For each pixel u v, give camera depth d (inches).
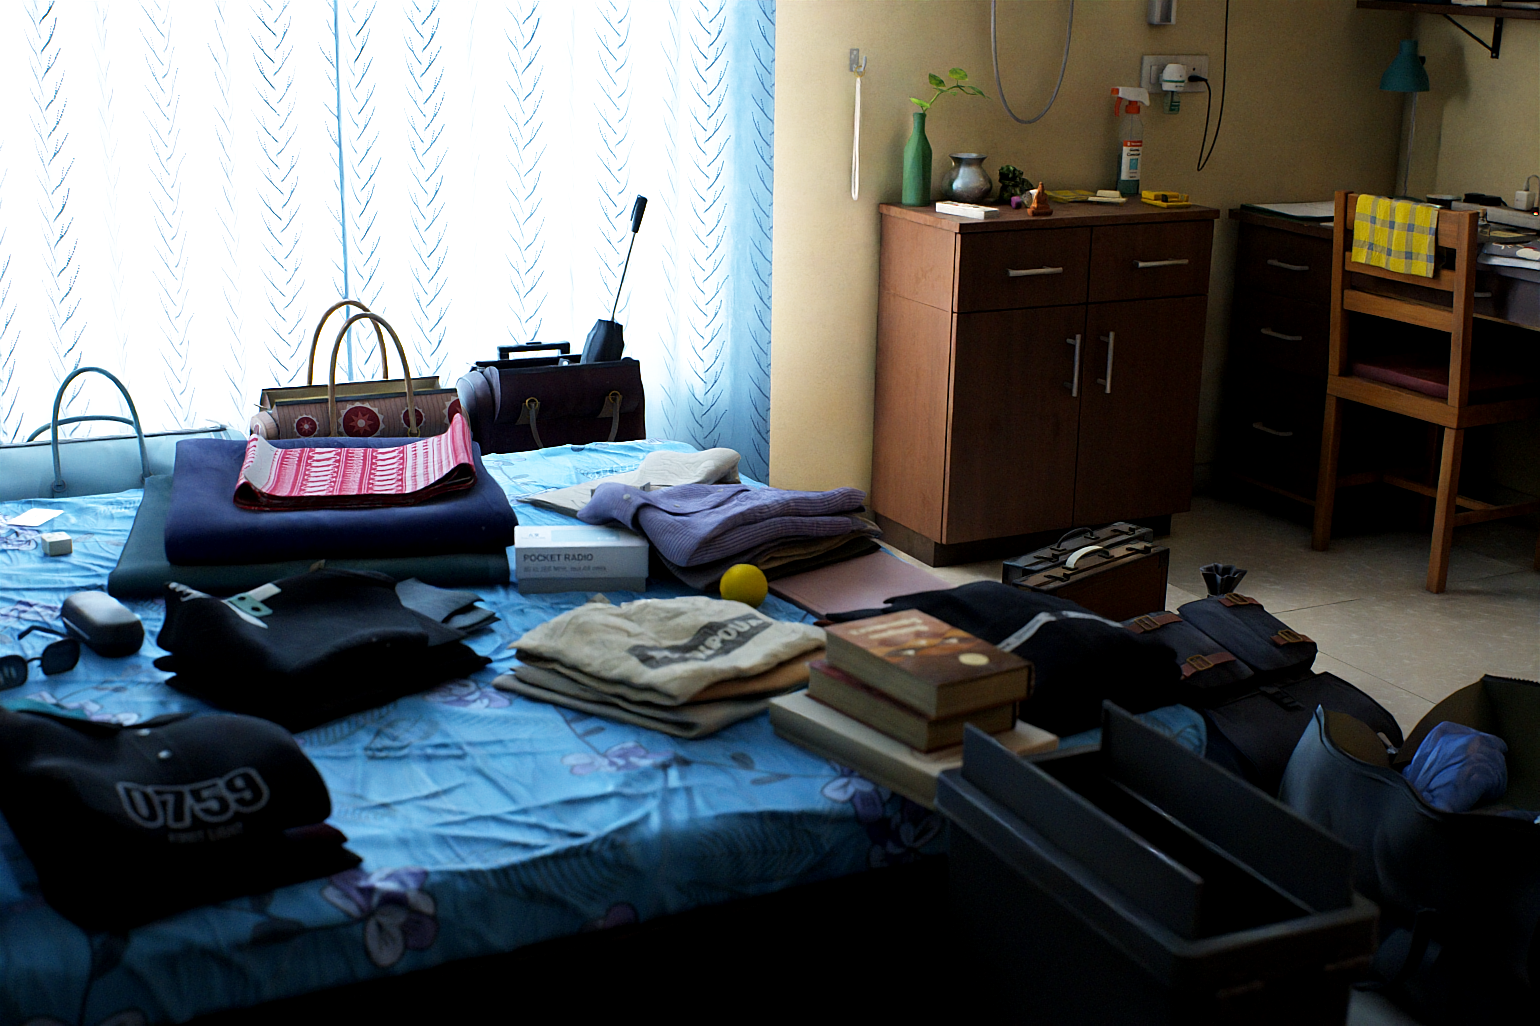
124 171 151.09
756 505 113.67
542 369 155.44
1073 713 93.91
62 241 147.15
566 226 164.61
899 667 89.13
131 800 76.22
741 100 170.65
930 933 90.79
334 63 152.94
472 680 99.41
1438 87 207.50
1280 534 198.10
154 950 74.42
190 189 150.60
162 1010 74.98
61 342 149.48
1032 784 79.08
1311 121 206.61
